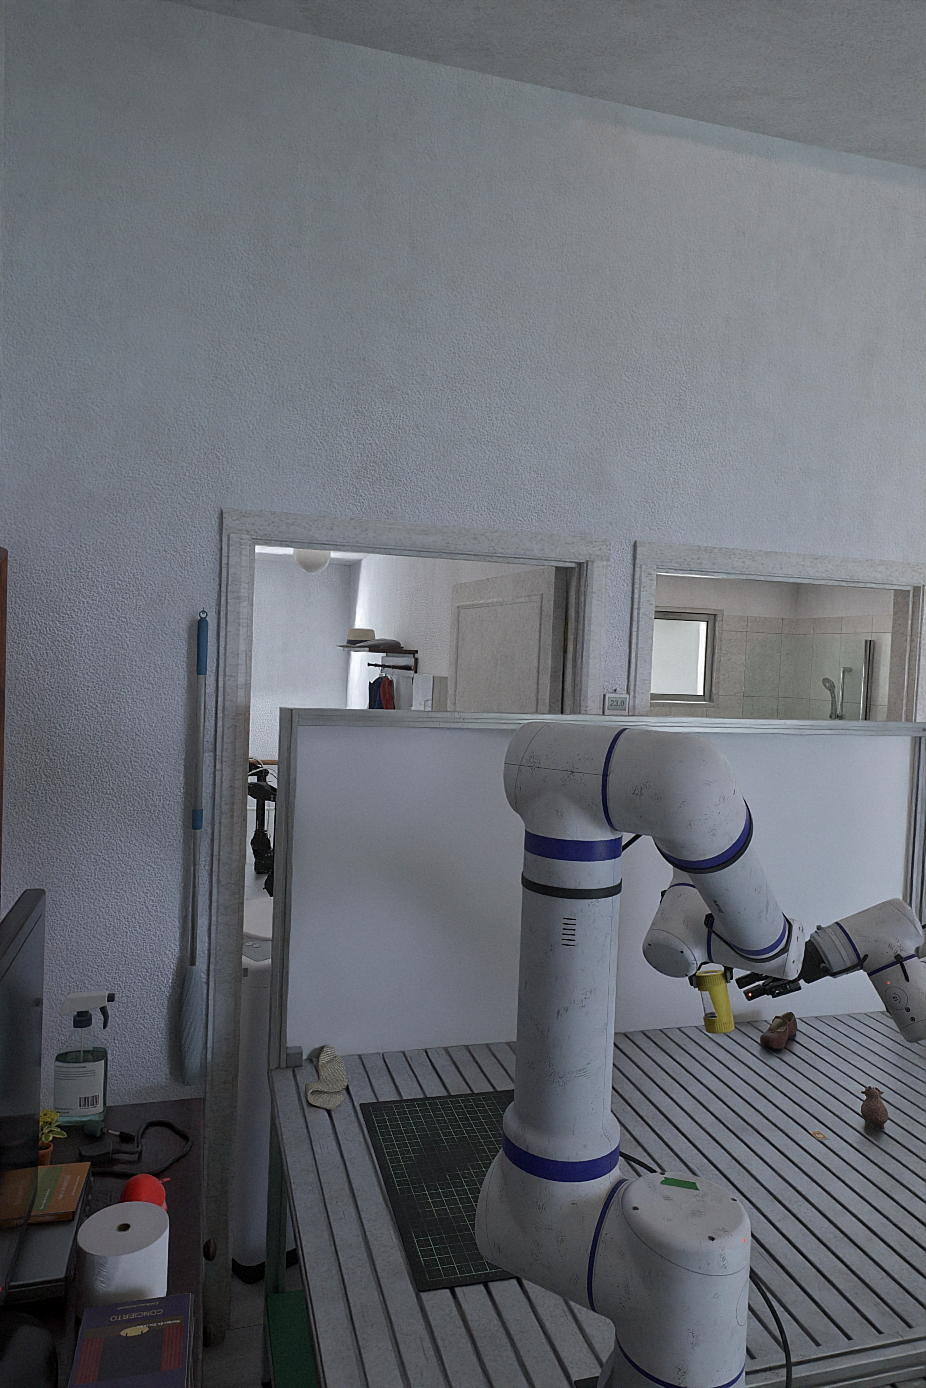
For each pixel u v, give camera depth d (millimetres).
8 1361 1127
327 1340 1322
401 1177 1731
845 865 2630
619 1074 2203
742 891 1267
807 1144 1919
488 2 1981
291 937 2192
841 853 2624
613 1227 1130
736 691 5588
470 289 2362
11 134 2063
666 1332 1068
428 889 2283
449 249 2342
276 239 2227
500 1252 1193
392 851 2252
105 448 2147
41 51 2071
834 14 1892
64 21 2081
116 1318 1156
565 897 1145
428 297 2334
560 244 2421
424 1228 1581
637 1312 1089
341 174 2261
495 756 2314
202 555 2218
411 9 2048
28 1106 1269
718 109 2422
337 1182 1711
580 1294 1133
